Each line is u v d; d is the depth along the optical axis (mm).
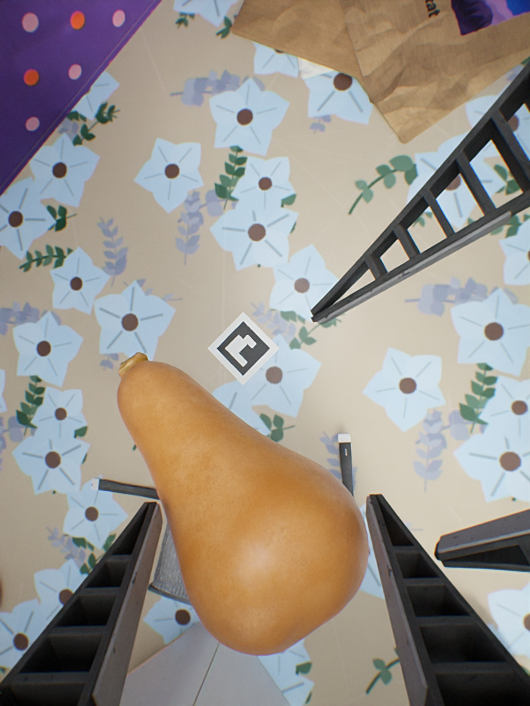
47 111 483
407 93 446
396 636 117
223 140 477
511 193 431
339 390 451
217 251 474
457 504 431
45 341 502
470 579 427
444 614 120
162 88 489
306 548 135
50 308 502
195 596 143
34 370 503
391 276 130
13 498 503
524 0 429
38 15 406
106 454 487
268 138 469
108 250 493
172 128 486
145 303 485
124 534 139
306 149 463
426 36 442
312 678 447
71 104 499
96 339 493
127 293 489
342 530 142
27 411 503
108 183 496
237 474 148
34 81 447
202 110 481
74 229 500
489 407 429
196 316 476
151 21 493
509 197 431
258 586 131
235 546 136
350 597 144
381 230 449
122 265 490
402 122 446
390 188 448
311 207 460
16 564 500
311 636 449
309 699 447
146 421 167
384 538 133
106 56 489
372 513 143
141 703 361
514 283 428
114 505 484
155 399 169
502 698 101
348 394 449
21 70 430
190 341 476
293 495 142
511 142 111
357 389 448
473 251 435
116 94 497
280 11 468
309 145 462
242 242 470
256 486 144
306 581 133
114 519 484
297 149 464
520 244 428
